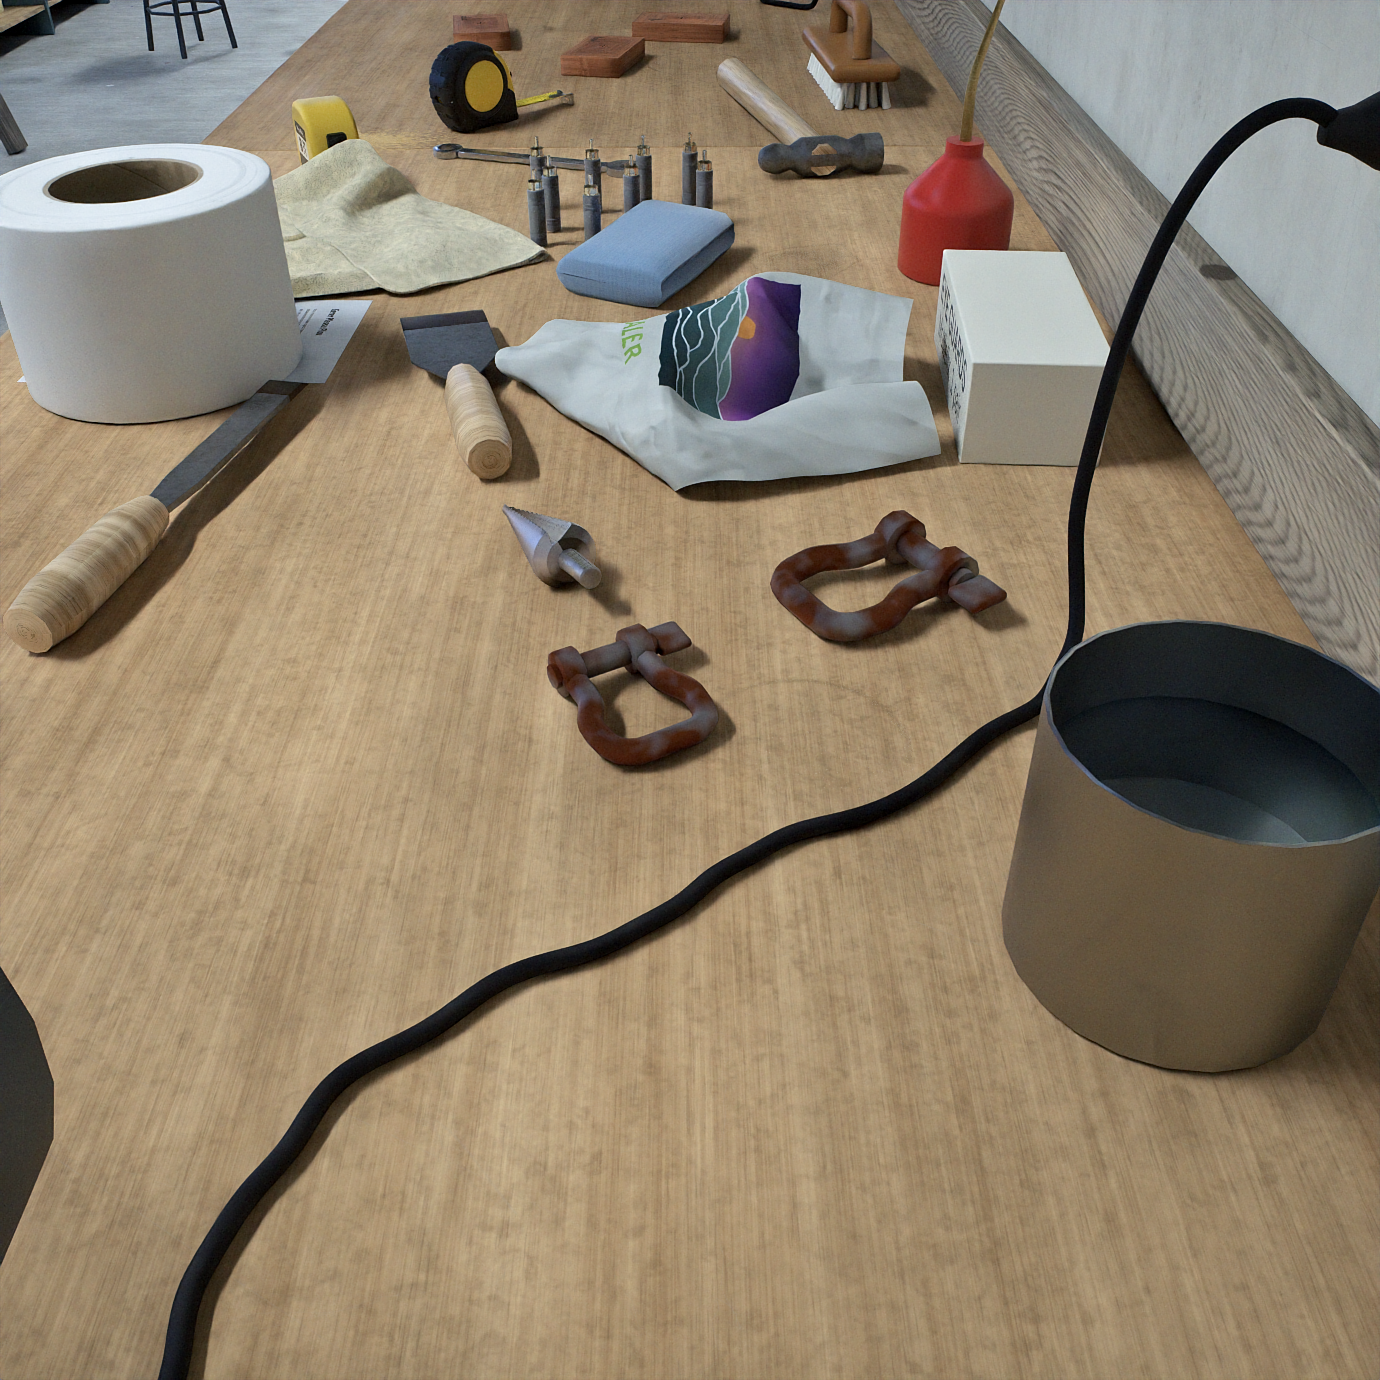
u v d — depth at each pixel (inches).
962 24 48.81
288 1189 14.02
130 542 23.07
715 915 17.10
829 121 47.43
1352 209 22.27
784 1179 14.09
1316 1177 14.06
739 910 17.17
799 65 54.31
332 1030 15.67
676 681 20.29
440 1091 14.99
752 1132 14.55
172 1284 13.18
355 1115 14.74
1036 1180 14.06
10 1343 12.70
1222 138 17.67
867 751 19.69
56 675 21.27
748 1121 14.66
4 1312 12.94
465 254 35.43
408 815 18.62
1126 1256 13.38
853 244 37.14
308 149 39.48
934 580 22.24
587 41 54.65
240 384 28.92
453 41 58.27
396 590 23.20
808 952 16.60
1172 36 30.41
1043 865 15.06
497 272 35.52
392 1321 12.88
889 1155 14.32
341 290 33.97
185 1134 14.55
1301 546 22.21
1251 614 22.50
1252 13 26.10
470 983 16.23
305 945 16.72
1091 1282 13.16
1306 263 23.96
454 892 17.44
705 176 37.44
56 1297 13.07
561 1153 14.35
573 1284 13.18
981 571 23.60
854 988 16.14
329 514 25.31
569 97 49.19
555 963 16.22
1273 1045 14.97
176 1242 13.54
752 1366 12.52
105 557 22.51
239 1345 12.69
